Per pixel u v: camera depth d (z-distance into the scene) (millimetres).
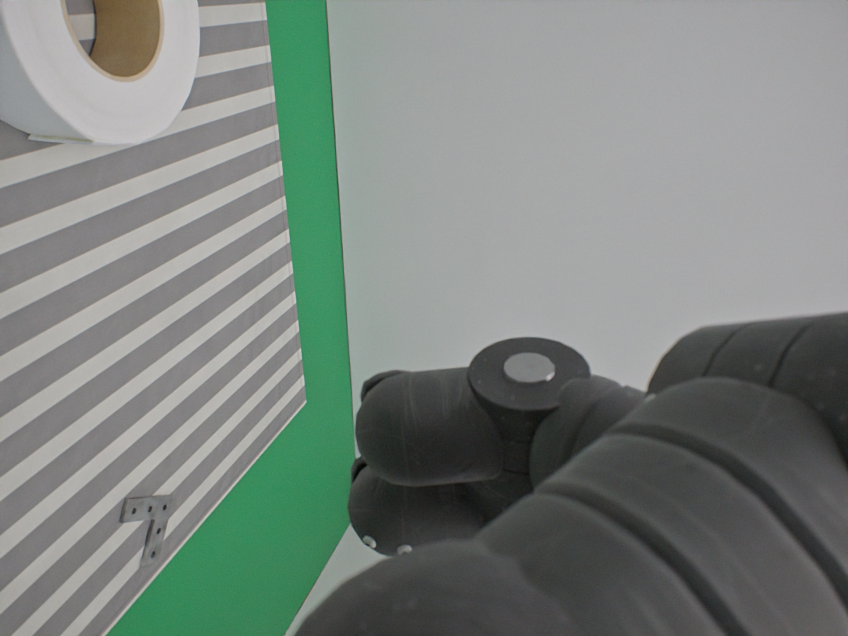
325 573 953
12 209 403
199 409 615
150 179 512
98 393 491
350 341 929
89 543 504
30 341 428
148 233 518
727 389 54
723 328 67
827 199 661
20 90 352
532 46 687
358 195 827
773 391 52
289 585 858
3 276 403
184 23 446
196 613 660
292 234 737
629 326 786
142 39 430
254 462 725
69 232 446
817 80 620
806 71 620
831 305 703
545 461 96
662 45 649
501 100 721
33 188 415
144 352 533
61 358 454
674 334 773
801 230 681
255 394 707
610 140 703
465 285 833
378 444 103
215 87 571
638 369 807
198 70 547
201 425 621
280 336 741
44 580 467
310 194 764
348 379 951
